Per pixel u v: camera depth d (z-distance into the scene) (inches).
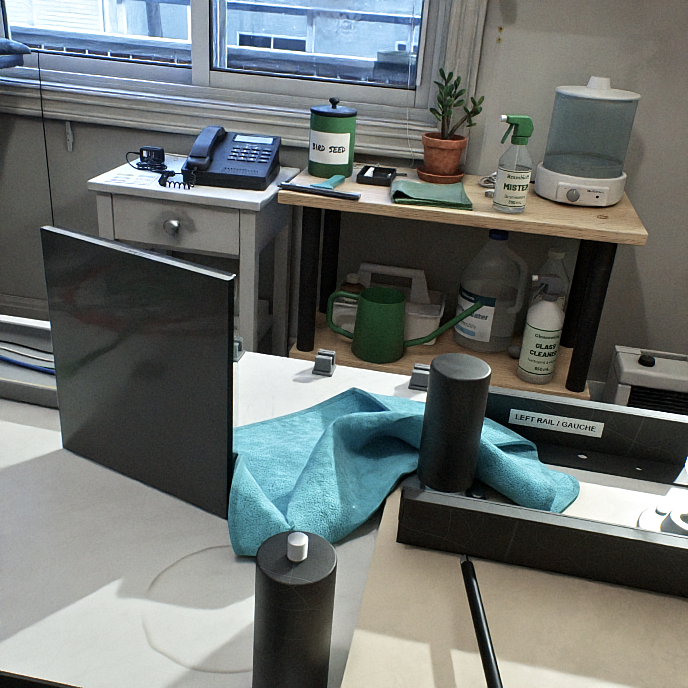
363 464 17.99
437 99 64.93
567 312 72.14
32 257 85.18
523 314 76.78
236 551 15.55
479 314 69.39
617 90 62.31
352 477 17.43
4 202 83.10
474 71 67.93
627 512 17.09
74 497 17.25
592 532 14.24
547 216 59.87
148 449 17.26
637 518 16.92
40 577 14.99
